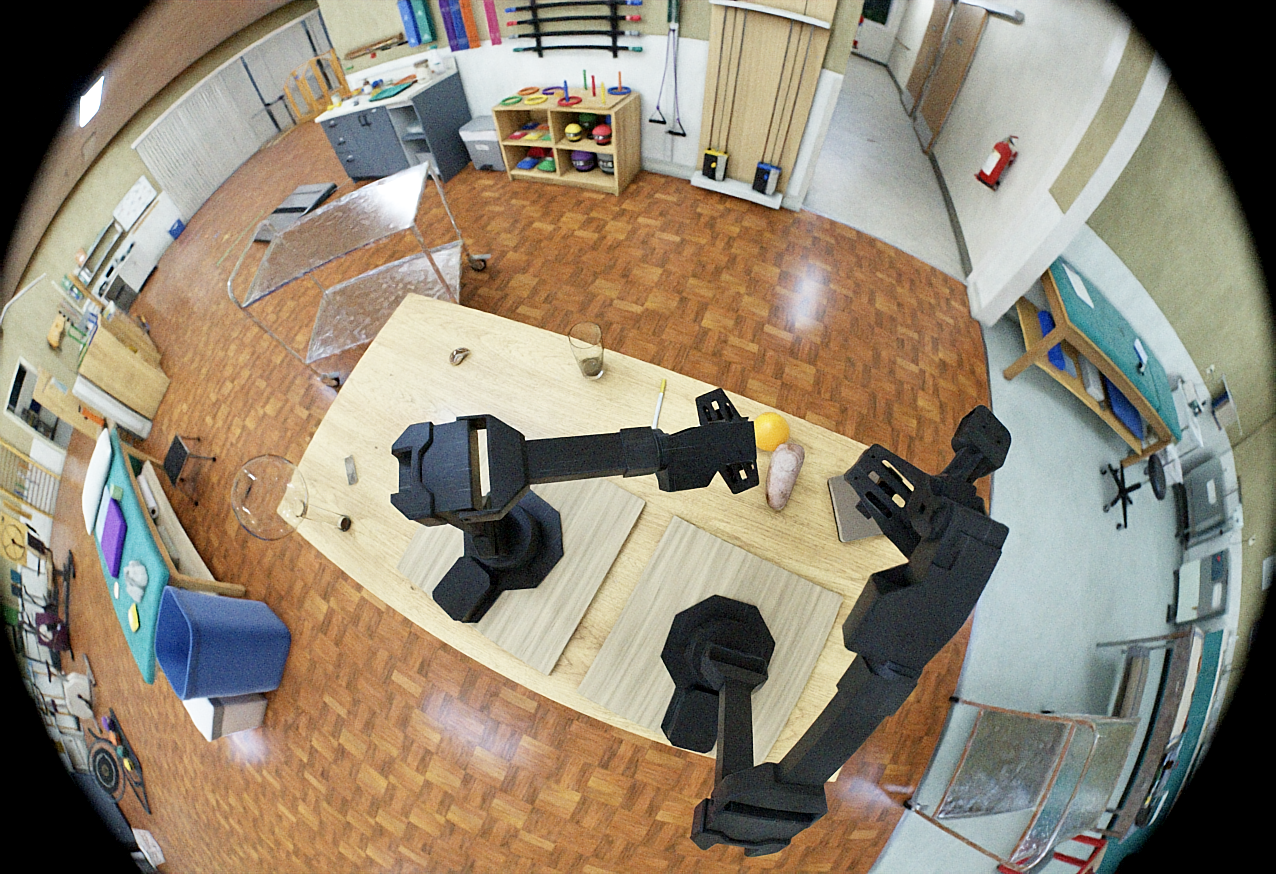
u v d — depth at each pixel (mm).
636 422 849
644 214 2206
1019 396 1726
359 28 1435
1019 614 1263
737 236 2127
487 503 591
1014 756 798
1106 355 1098
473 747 1178
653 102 1899
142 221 2361
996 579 1348
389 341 954
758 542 750
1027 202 1307
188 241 3048
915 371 1776
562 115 1928
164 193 2575
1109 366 1139
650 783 1134
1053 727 797
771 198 2124
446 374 906
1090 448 1578
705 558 726
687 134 2047
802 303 1930
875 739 1139
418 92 1734
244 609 1142
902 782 1032
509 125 2068
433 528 750
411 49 1704
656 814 1077
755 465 538
